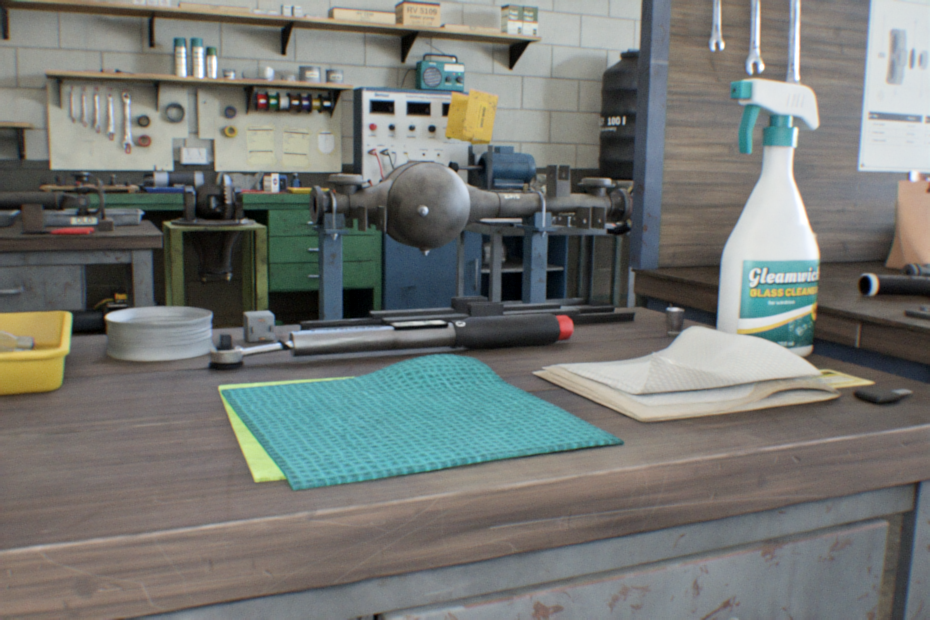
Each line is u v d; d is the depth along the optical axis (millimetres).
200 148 4645
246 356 793
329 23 4591
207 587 449
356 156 4948
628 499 546
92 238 2294
